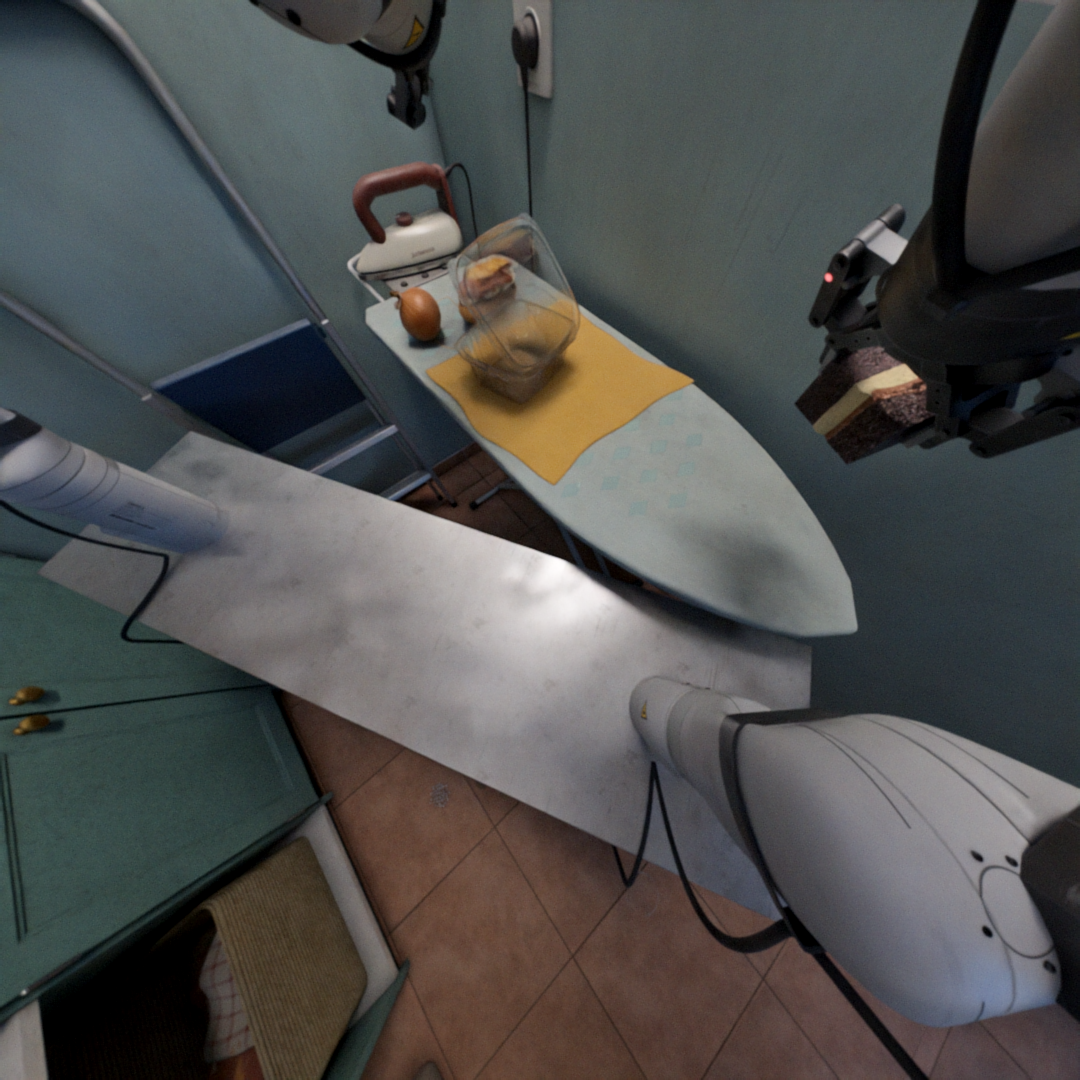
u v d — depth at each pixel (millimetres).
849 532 502
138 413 668
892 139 262
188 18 423
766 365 444
